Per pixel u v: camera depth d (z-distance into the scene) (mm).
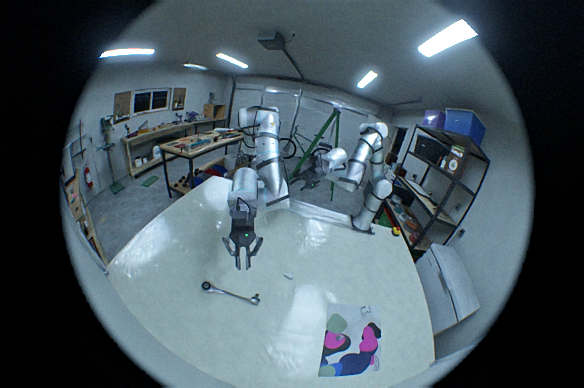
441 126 1238
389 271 783
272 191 600
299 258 787
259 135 582
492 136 527
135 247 445
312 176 710
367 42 967
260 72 3666
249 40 1426
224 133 2465
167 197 1852
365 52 1223
